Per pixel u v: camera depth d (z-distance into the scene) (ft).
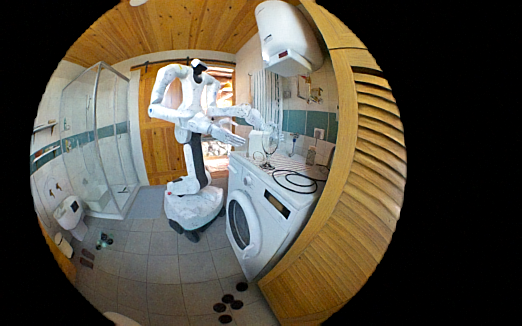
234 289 1.719
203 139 7.646
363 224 0.267
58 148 1.343
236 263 2.482
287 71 1.523
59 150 1.424
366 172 0.323
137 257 2.227
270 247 1.265
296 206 0.908
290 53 0.975
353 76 0.221
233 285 1.835
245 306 1.201
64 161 1.792
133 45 2.397
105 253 1.794
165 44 3.288
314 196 0.945
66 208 1.488
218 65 5.018
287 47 0.990
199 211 3.288
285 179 1.342
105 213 3.182
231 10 1.388
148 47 3.078
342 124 0.488
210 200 3.797
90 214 2.918
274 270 1.240
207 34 3.010
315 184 1.165
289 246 1.288
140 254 2.365
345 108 0.420
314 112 1.924
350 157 0.461
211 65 4.937
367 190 0.298
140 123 4.977
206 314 1.015
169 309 0.982
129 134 4.989
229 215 2.672
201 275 2.121
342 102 0.428
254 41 3.028
